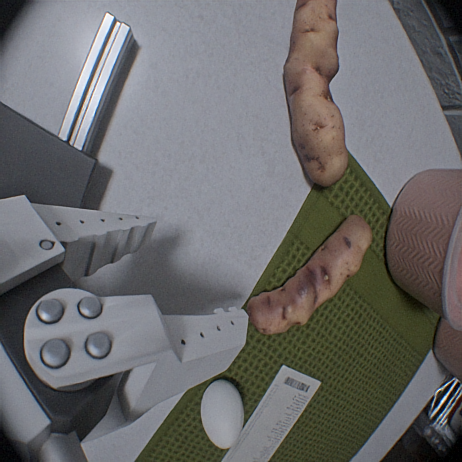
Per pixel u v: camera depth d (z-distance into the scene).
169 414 0.259
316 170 0.201
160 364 0.071
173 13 0.176
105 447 0.255
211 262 0.231
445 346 0.312
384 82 0.228
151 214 0.208
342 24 0.205
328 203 0.241
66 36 0.162
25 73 0.161
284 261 0.245
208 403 0.228
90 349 0.055
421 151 0.257
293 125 0.199
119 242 0.114
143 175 0.199
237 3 0.184
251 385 0.274
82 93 0.158
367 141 0.238
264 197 0.227
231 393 0.234
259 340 0.261
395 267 0.254
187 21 0.179
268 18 0.192
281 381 0.282
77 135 0.164
